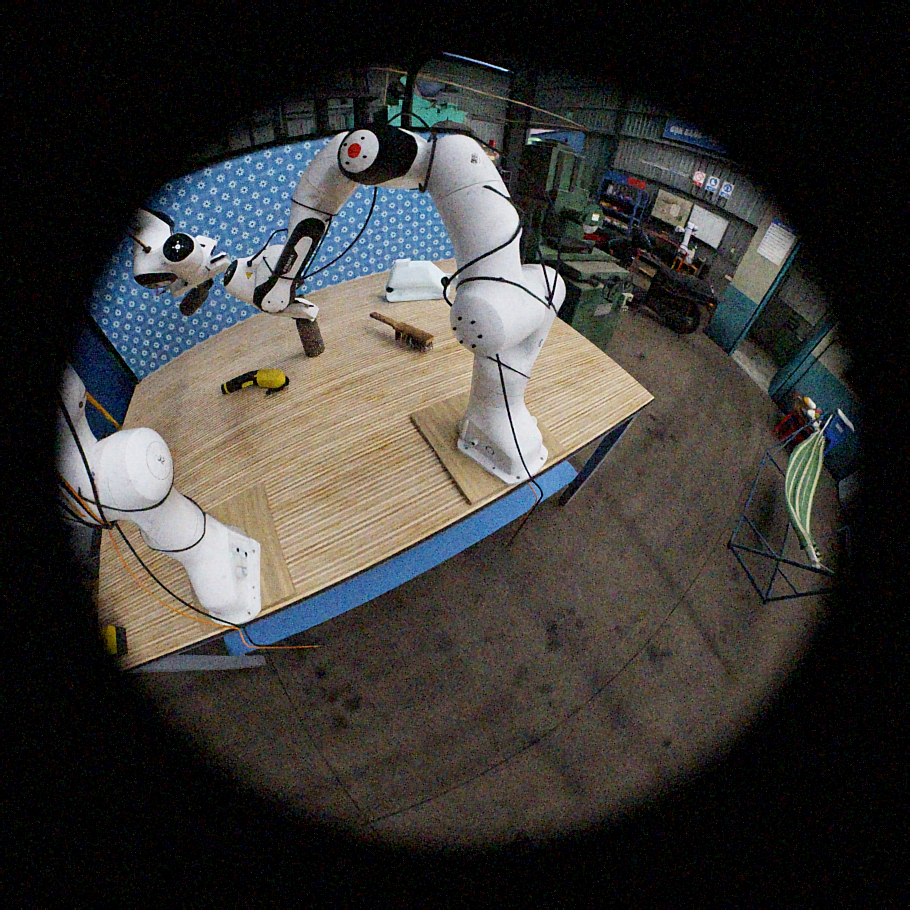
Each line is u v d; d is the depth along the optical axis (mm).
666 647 1078
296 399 747
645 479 1670
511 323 352
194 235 595
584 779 705
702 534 1453
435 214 1135
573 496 1462
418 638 1132
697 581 1278
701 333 3187
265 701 837
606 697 960
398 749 811
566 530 1463
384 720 891
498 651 1115
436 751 820
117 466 172
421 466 652
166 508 264
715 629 1093
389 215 1034
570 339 990
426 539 577
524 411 602
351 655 1053
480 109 4886
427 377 815
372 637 1114
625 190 4696
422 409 728
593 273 1425
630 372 2295
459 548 1153
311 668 986
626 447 1805
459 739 862
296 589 476
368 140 215
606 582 1304
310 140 574
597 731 857
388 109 2012
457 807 642
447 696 985
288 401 742
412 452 671
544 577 1320
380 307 1040
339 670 1004
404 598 1232
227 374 808
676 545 1415
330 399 751
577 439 723
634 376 2269
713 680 913
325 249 1012
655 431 1916
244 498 555
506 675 1050
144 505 210
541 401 790
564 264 1441
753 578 1225
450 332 951
